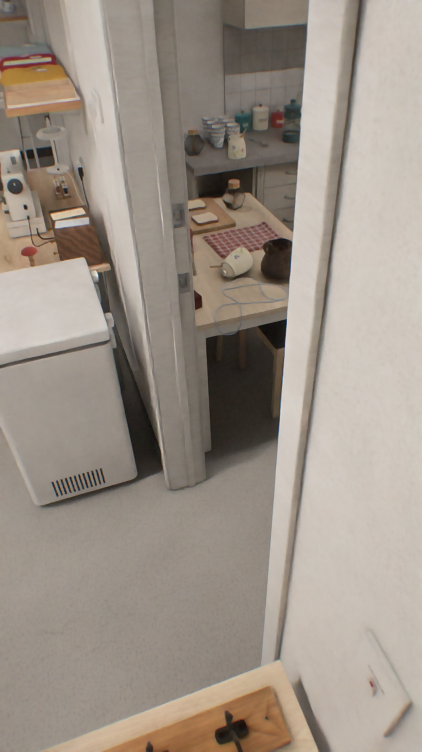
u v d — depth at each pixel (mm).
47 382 1778
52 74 2064
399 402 398
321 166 400
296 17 2658
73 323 1750
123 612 1838
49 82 1929
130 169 1345
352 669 609
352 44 340
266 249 2023
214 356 2931
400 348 379
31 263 2176
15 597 1894
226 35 2886
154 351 1739
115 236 1957
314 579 692
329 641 694
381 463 447
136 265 1530
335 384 495
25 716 1597
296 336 526
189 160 2787
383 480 450
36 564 1993
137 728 828
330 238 432
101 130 1629
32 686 1662
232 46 2931
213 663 1697
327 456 554
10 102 1806
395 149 331
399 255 354
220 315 1930
